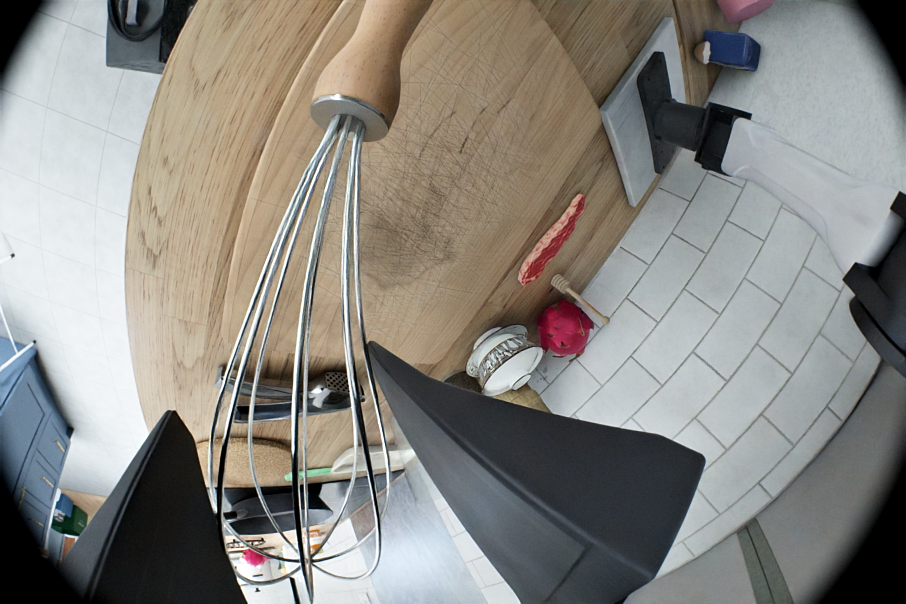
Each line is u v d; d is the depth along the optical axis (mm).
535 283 370
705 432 253
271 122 129
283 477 373
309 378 265
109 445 838
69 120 274
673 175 387
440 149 174
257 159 136
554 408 446
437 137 168
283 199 142
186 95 91
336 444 378
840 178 60
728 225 300
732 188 300
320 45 103
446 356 367
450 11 118
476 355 384
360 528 725
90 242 493
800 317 191
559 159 230
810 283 185
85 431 686
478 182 204
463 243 234
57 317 458
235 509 331
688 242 350
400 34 57
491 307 350
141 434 977
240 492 335
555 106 193
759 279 250
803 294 192
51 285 409
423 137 163
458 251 236
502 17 131
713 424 249
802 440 142
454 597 399
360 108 52
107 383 727
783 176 111
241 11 81
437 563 474
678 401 300
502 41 143
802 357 177
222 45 87
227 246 154
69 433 572
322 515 496
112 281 609
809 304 183
